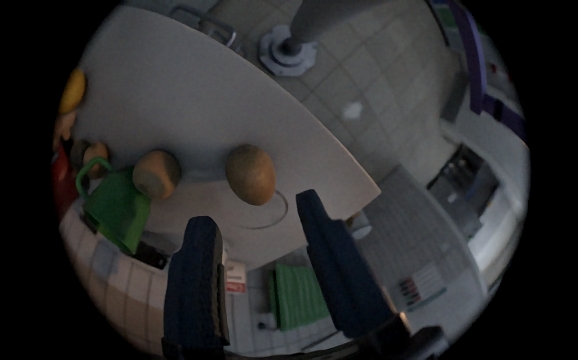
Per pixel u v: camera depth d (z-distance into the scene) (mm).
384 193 1524
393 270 963
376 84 894
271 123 116
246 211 180
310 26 232
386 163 1451
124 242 54
